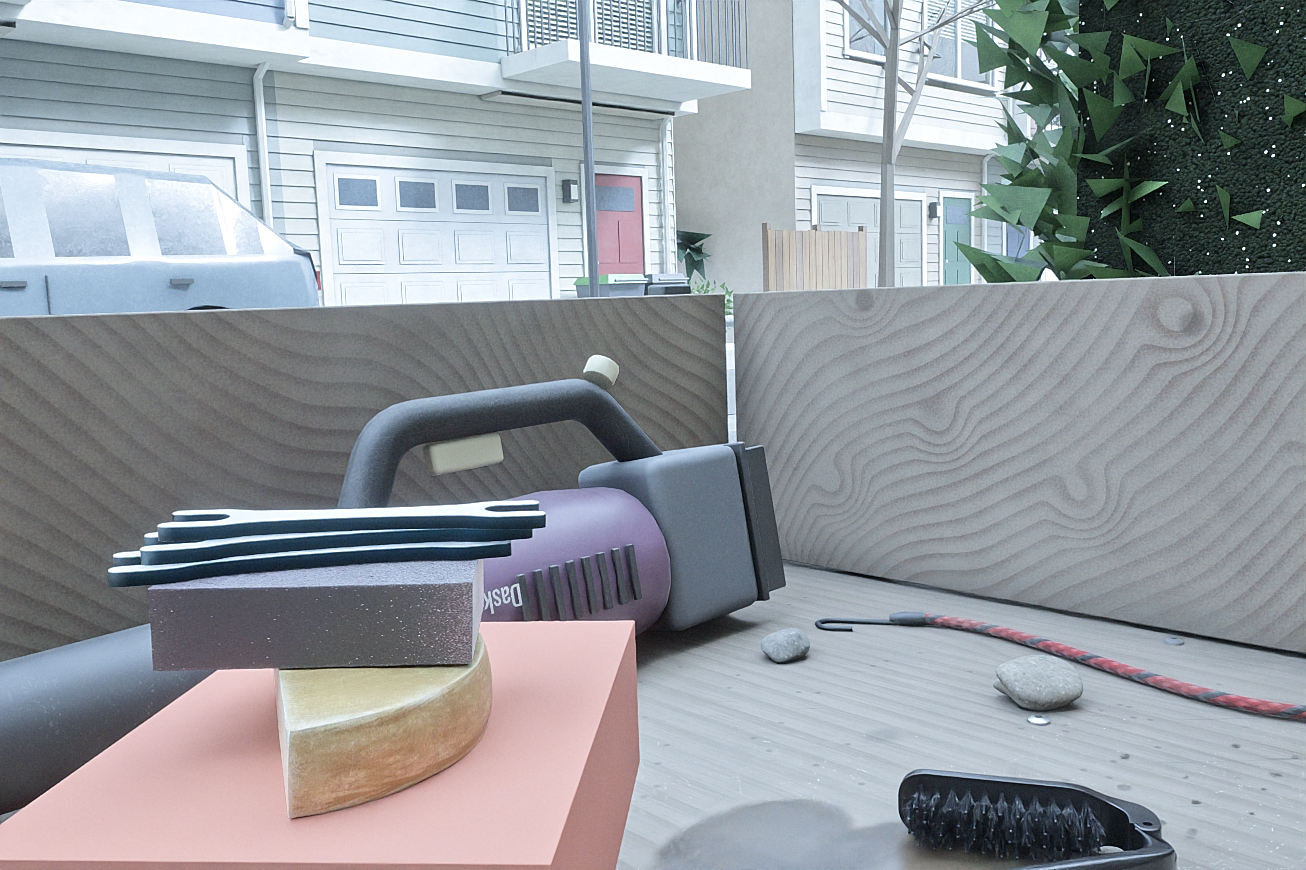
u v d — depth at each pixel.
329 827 0.307
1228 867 0.522
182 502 0.777
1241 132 1.161
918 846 0.538
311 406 0.839
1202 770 0.626
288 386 0.825
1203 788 0.604
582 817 0.335
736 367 1.153
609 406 0.874
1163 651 0.830
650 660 0.850
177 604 0.347
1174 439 0.847
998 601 0.976
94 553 0.739
